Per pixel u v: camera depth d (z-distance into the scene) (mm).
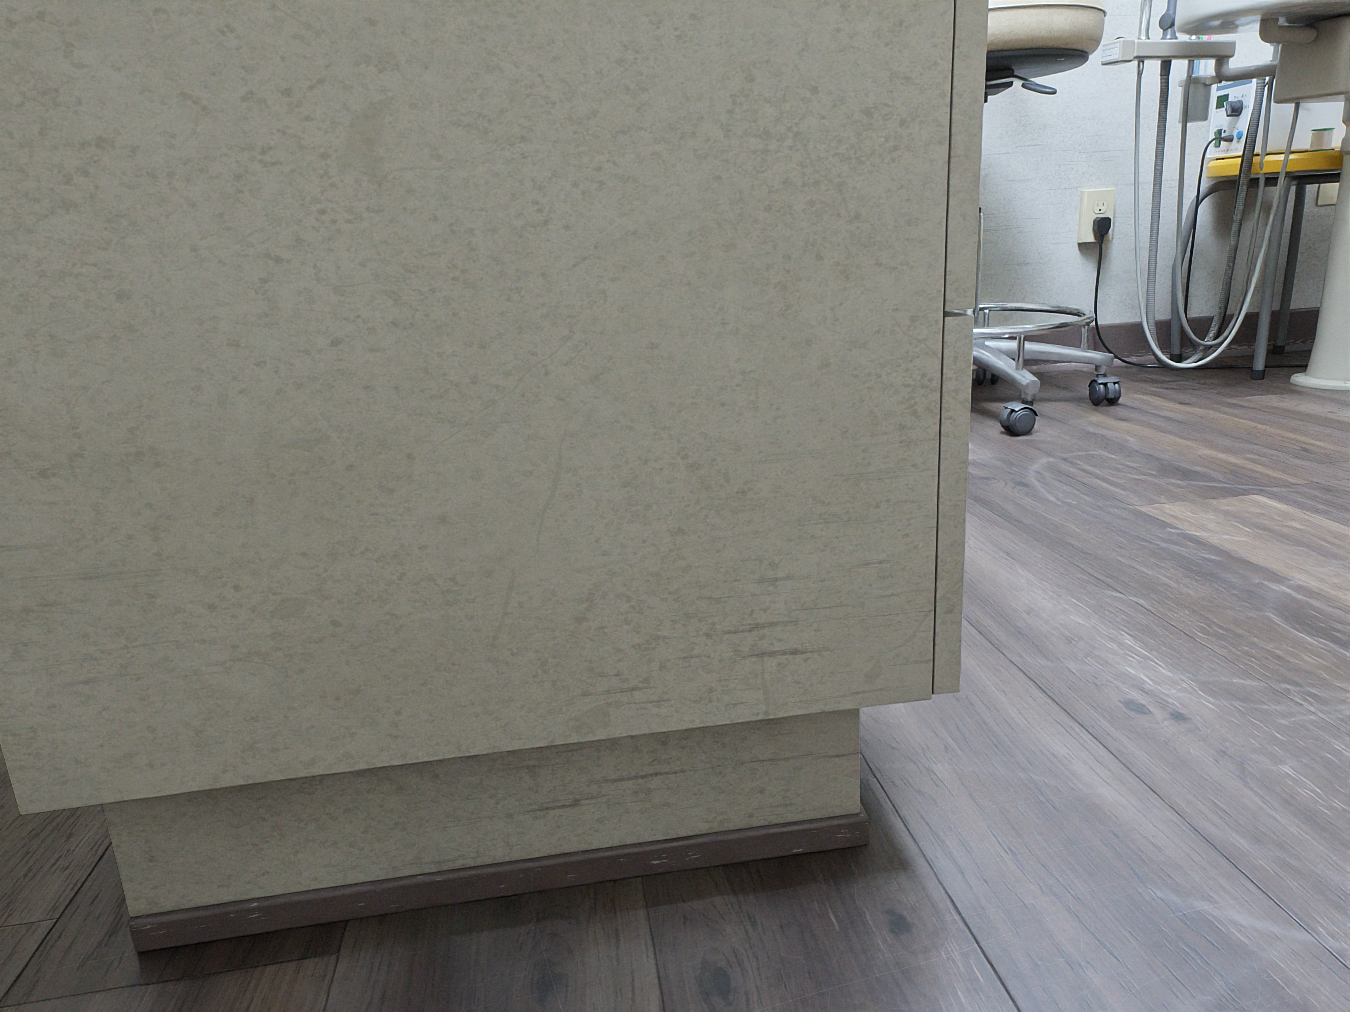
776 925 551
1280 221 1913
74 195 418
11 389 436
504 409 471
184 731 493
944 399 505
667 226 458
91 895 612
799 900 569
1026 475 1415
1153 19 2080
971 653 867
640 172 449
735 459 496
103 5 400
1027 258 2188
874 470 509
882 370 494
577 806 580
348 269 442
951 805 651
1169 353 2295
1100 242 2159
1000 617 939
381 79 422
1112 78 2102
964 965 516
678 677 527
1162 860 589
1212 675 808
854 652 538
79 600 467
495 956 539
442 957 541
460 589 494
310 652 491
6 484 447
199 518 464
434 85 426
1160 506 1244
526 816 577
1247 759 688
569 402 475
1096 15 1589
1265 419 1672
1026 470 1441
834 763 598
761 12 438
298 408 456
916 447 509
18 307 427
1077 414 1790
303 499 469
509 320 459
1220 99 2084
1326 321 1894
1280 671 809
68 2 399
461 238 446
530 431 476
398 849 570
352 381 457
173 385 446
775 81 447
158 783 499
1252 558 1055
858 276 478
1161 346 2287
